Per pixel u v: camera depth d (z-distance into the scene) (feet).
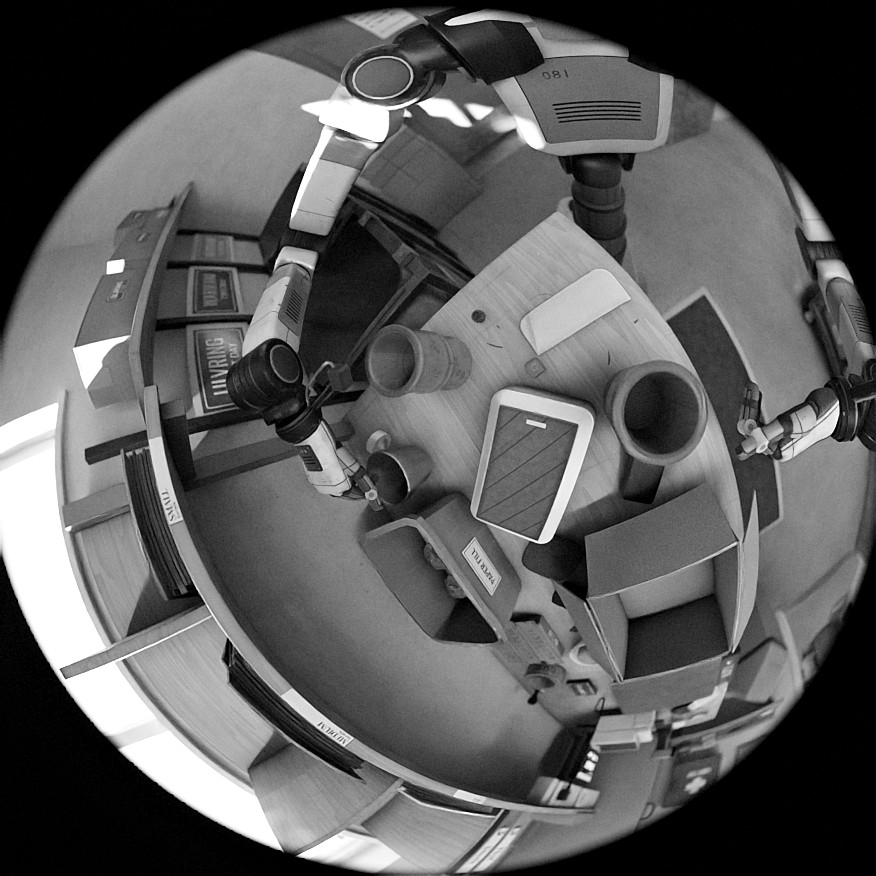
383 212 2.540
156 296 0.837
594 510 1.145
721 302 1.740
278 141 1.082
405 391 1.025
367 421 1.893
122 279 0.439
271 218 2.184
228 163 0.963
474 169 3.025
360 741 0.376
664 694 0.746
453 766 0.849
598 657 0.866
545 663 1.506
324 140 0.410
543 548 1.289
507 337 1.191
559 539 1.225
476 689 1.549
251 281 2.127
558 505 0.988
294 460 1.724
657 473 0.859
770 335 1.255
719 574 0.617
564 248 0.890
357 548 1.725
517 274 1.061
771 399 1.512
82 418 0.499
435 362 1.055
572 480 0.957
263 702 0.343
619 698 1.005
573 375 1.066
